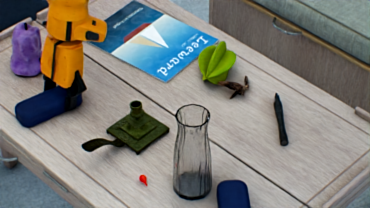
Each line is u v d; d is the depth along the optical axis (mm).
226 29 2789
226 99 2020
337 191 1803
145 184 1810
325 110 1993
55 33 1860
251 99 2021
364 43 2353
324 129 1946
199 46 2160
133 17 2250
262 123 1959
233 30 2765
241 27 2729
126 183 1818
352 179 1829
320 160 1872
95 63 2116
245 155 1882
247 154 1885
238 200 1734
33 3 2655
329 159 1874
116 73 2088
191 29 2212
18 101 2009
